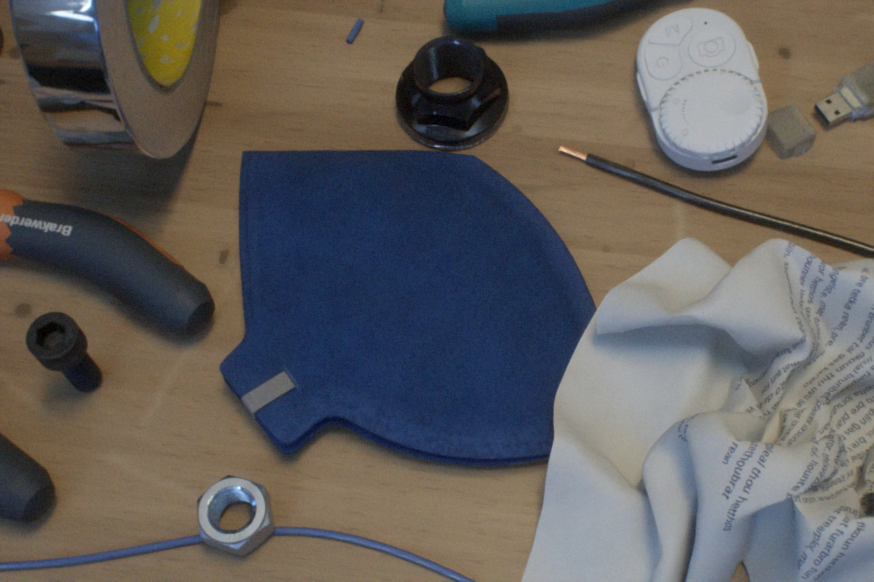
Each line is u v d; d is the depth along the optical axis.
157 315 0.431
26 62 0.385
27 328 0.449
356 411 0.417
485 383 0.419
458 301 0.428
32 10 0.375
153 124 0.426
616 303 0.417
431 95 0.454
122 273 0.433
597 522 0.400
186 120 0.459
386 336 0.424
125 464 0.429
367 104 0.478
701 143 0.446
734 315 0.400
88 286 0.454
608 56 0.482
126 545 0.418
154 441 0.431
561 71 0.480
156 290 0.429
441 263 0.434
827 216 0.453
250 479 0.425
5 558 0.418
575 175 0.463
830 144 0.463
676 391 0.417
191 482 0.425
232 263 0.455
